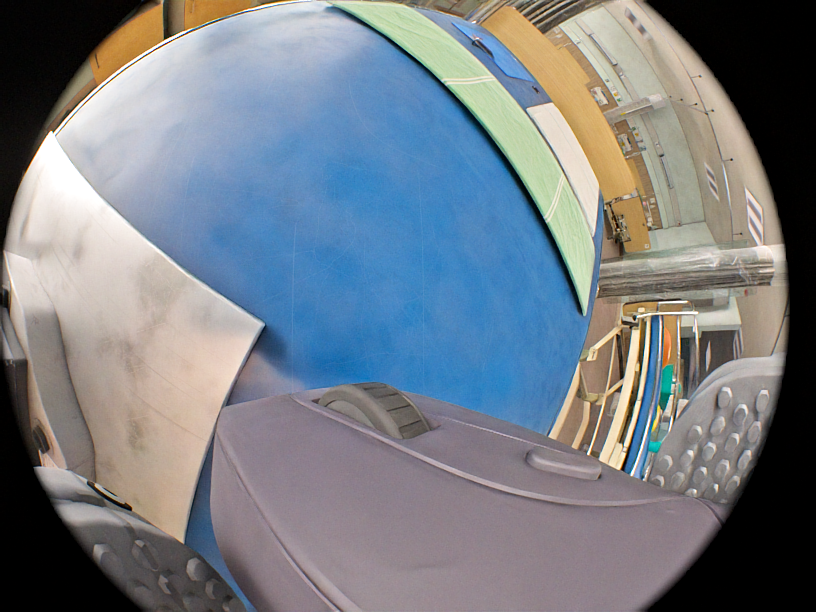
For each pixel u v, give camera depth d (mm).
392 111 198
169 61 74
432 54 226
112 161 73
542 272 314
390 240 189
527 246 296
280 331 149
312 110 160
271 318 147
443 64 234
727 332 1146
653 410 669
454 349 215
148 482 72
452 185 228
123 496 53
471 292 229
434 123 225
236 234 137
